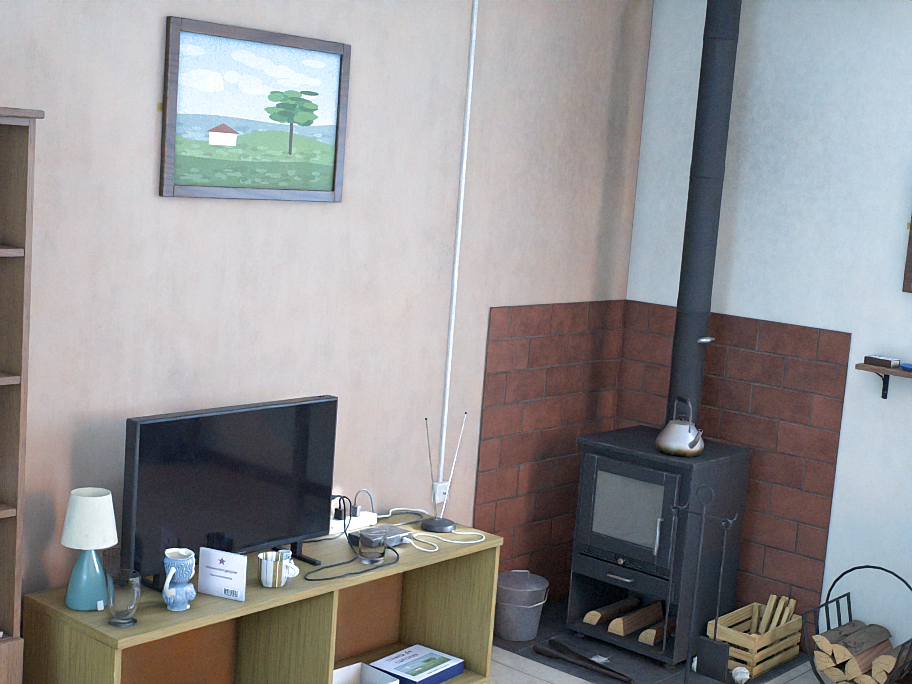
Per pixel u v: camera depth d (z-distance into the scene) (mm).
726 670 4475
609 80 5258
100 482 3706
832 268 4973
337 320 4313
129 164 3627
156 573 3591
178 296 3816
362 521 4376
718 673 4488
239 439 3744
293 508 3943
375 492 4572
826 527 5038
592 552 5008
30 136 3069
